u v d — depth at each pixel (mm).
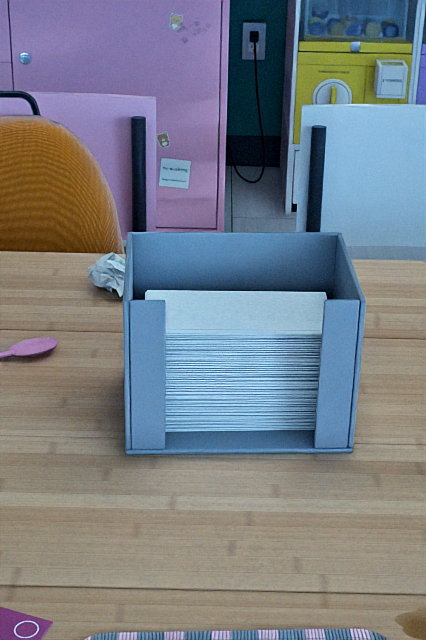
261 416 1030
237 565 879
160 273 1083
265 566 879
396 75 3187
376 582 865
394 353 1180
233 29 3635
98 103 1689
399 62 3212
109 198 1544
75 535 907
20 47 2833
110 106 1688
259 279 1090
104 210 1536
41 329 1211
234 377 1011
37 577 862
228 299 1050
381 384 1124
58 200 1513
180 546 898
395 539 911
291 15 3360
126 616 827
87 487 964
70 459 1000
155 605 838
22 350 1160
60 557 883
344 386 985
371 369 1150
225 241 1071
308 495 961
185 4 2782
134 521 925
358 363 975
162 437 1001
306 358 1004
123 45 2829
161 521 925
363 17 3555
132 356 962
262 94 3730
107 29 2811
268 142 3800
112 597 844
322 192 1679
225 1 2778
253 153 3818
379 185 1699
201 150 2951
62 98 1689
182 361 1002
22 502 944
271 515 935
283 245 1075
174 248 1072
